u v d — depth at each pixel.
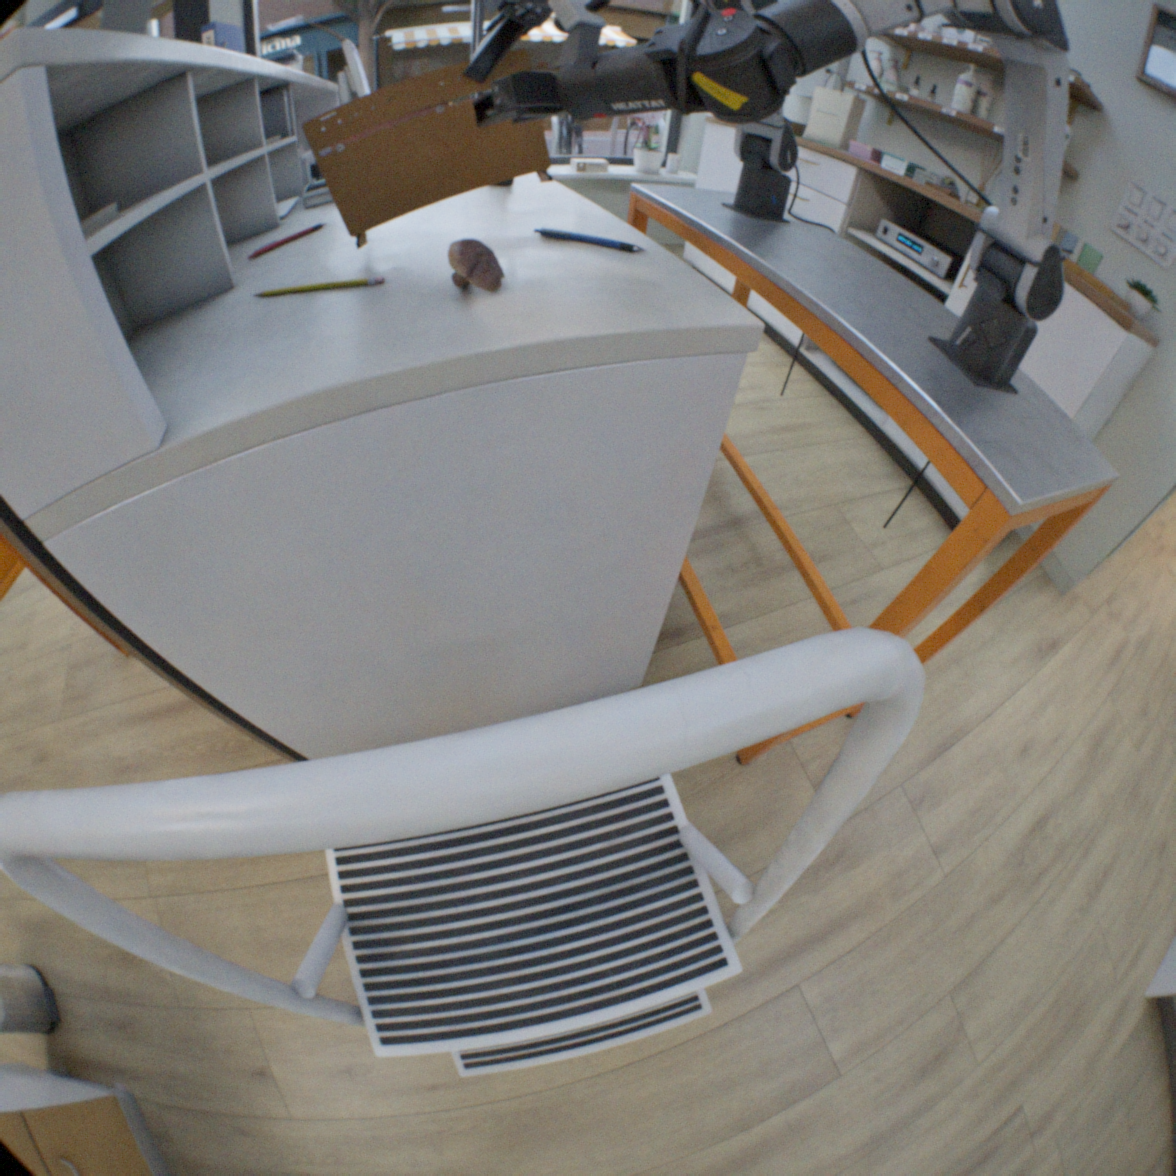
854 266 0.560
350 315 0.336
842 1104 0.501
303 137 1.062
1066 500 0.340
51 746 0.666
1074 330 0.720
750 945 0.712
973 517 0.336
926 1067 0.525
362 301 0.352
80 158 0.152
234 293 0.388
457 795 0.092
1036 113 0.163
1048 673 1.085
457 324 0.326
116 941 0.102
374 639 0.522
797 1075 0.552
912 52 0.856
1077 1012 0.515
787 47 0.166
